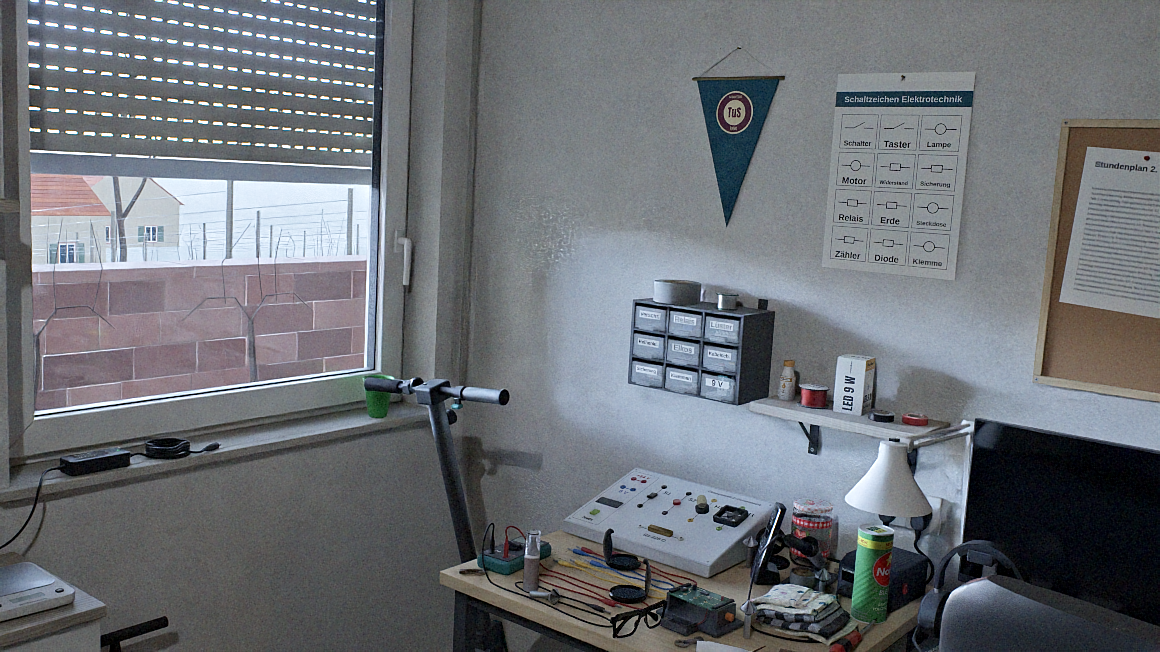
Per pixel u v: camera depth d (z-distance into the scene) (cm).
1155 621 184.8
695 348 259.0
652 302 250.9
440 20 286.8
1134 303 198.1
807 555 219.3
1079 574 192.1
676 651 188.0
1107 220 200.0
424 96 292.8
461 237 299.7
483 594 211.8
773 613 198.1
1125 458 185.9
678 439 266.0
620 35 268.3
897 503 174.8
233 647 257.6
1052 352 207.9
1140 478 184.6
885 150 226.6
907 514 174.1
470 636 220.8
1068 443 191.7
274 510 261.9
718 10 250.1
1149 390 197.7
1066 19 202.8
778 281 245.3
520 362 297.7
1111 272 200.2
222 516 250.5
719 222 254.1
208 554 248.9
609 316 276.9
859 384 223.4
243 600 258.1
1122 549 187.3
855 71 230.0
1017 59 208.9
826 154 235.6
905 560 216.0
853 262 232.9
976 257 216.6
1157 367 196.6
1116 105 198.5
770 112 243.5
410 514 298.0
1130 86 196.8
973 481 202.9
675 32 258.0
